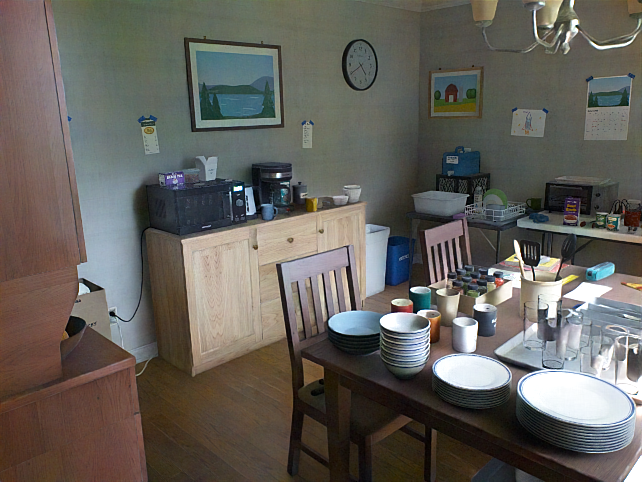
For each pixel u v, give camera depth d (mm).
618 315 1969
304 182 4243
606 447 1221
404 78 4932
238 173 3781
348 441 1909
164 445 2568
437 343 1850
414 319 1659
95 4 2943
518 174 4566
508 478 1683
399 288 4716
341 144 4475
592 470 1192
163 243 3175
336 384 1814
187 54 3347
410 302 1993
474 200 4308
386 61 4719
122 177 3194
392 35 4724
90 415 1571
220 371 3286
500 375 1486
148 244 3319
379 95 4722
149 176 3313
